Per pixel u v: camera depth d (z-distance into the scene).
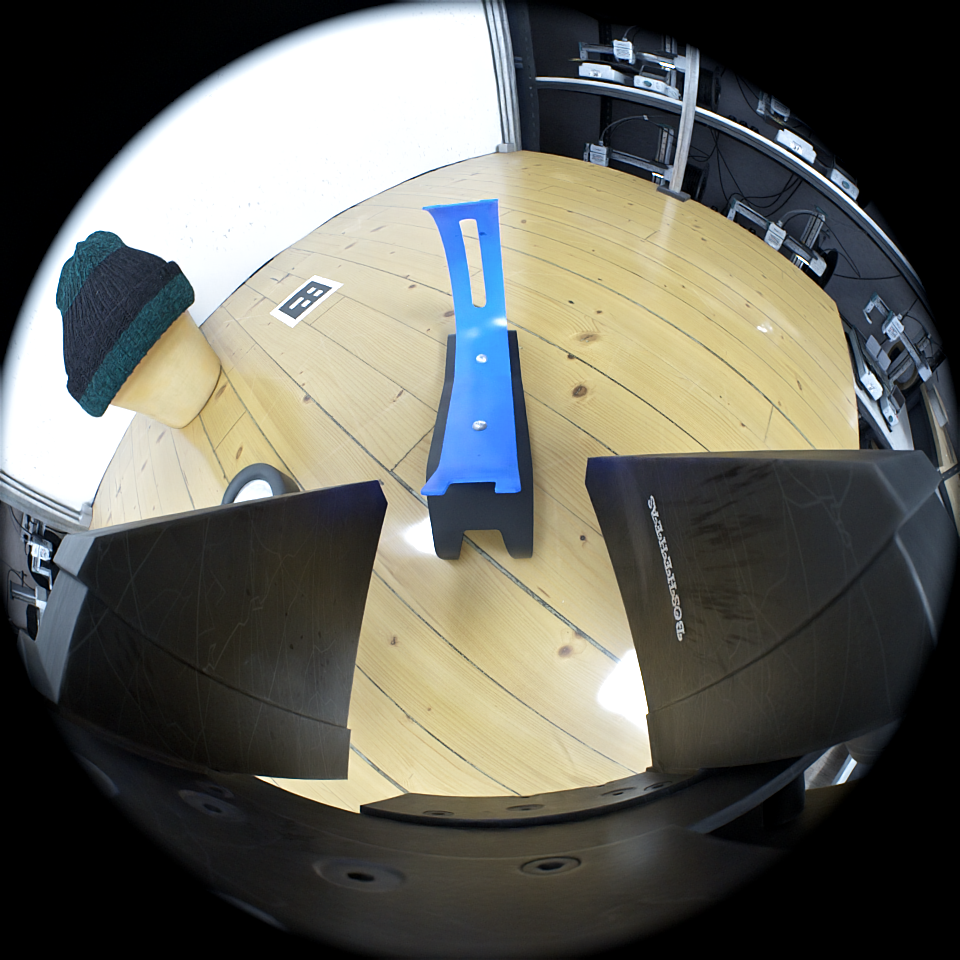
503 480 0.120
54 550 0.340
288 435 0.224
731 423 0.188
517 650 0.159
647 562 0.057
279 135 0.185
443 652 0.163
